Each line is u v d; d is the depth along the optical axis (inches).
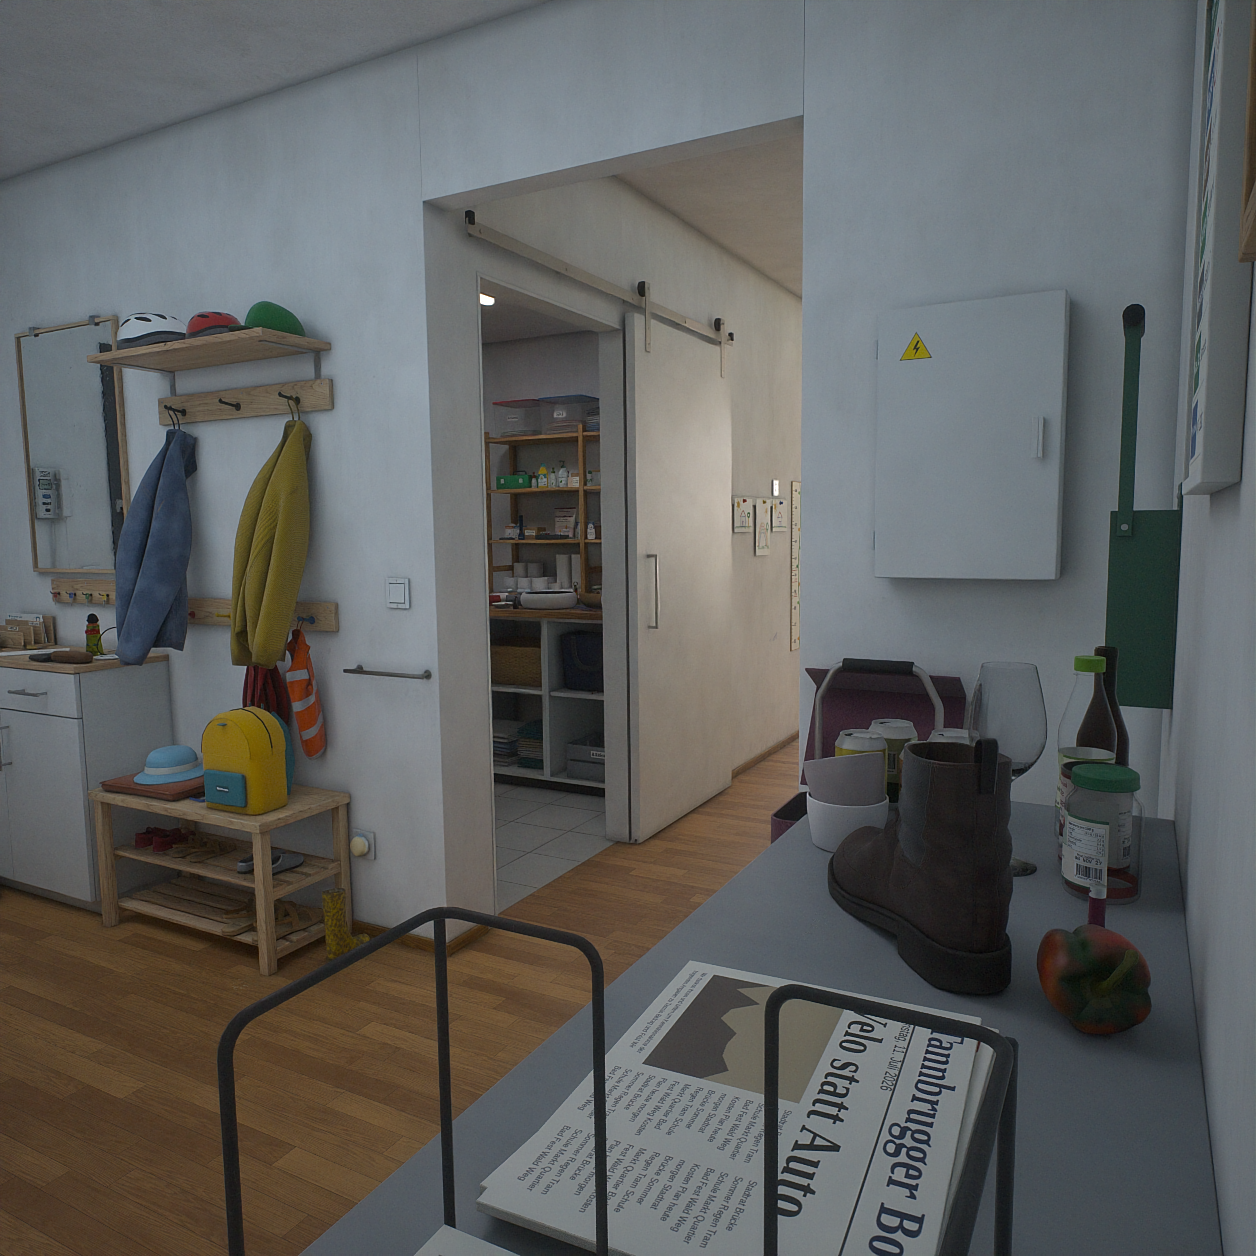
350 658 115.63
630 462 145.37
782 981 29.78
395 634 111.77
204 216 120.02
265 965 108.02
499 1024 96.84
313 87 109.37
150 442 129.41
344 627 115.59
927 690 78.18
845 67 81.04
